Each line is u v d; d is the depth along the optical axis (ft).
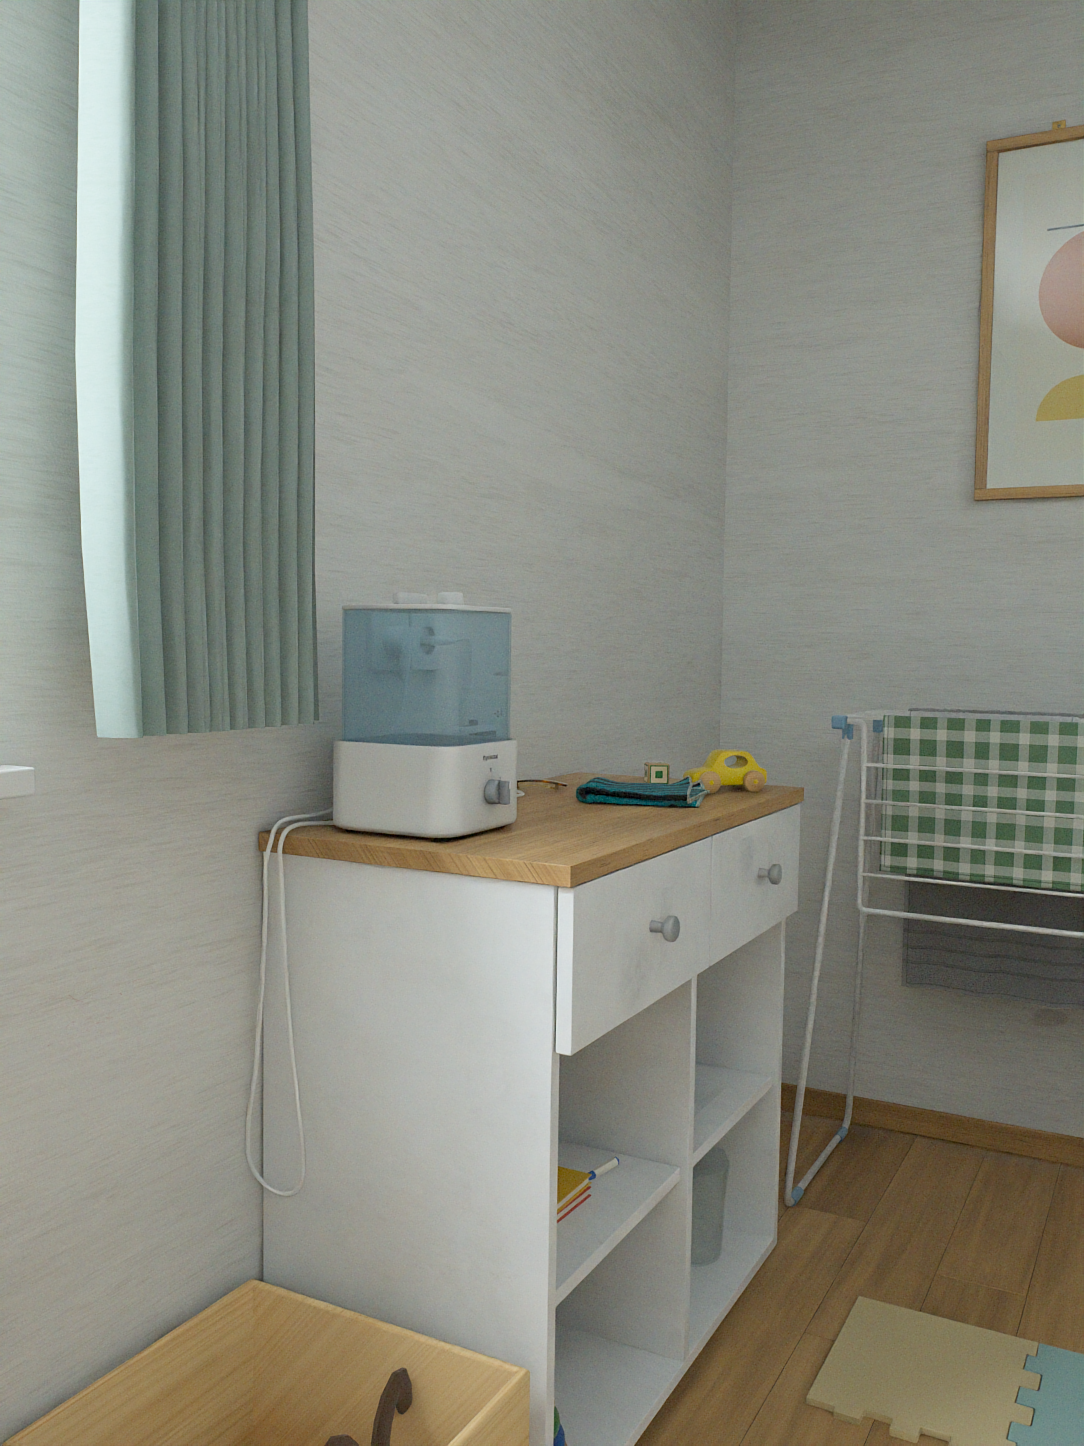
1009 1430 5.217
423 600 4.691
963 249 8.025
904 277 8.209
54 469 3.670
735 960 6.410
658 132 7.534
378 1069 4.349
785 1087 8.829
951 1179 7.712
